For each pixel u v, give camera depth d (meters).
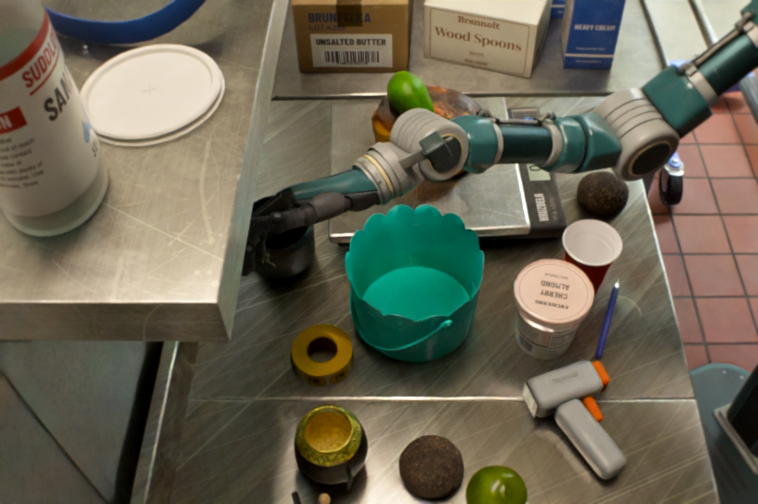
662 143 1.005
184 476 0.994
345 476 0.909
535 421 1.021
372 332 1.064
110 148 0.519
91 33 0.588
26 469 0.703
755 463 1.649
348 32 1.494
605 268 1.061
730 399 1.763
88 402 0.847
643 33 1.616
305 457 0.896
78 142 0.448
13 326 0.461
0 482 0.655
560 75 1.539
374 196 0.864
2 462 0.660
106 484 0.887
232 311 0.472
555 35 1.621
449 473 0.946
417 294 1.152
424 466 0.947
